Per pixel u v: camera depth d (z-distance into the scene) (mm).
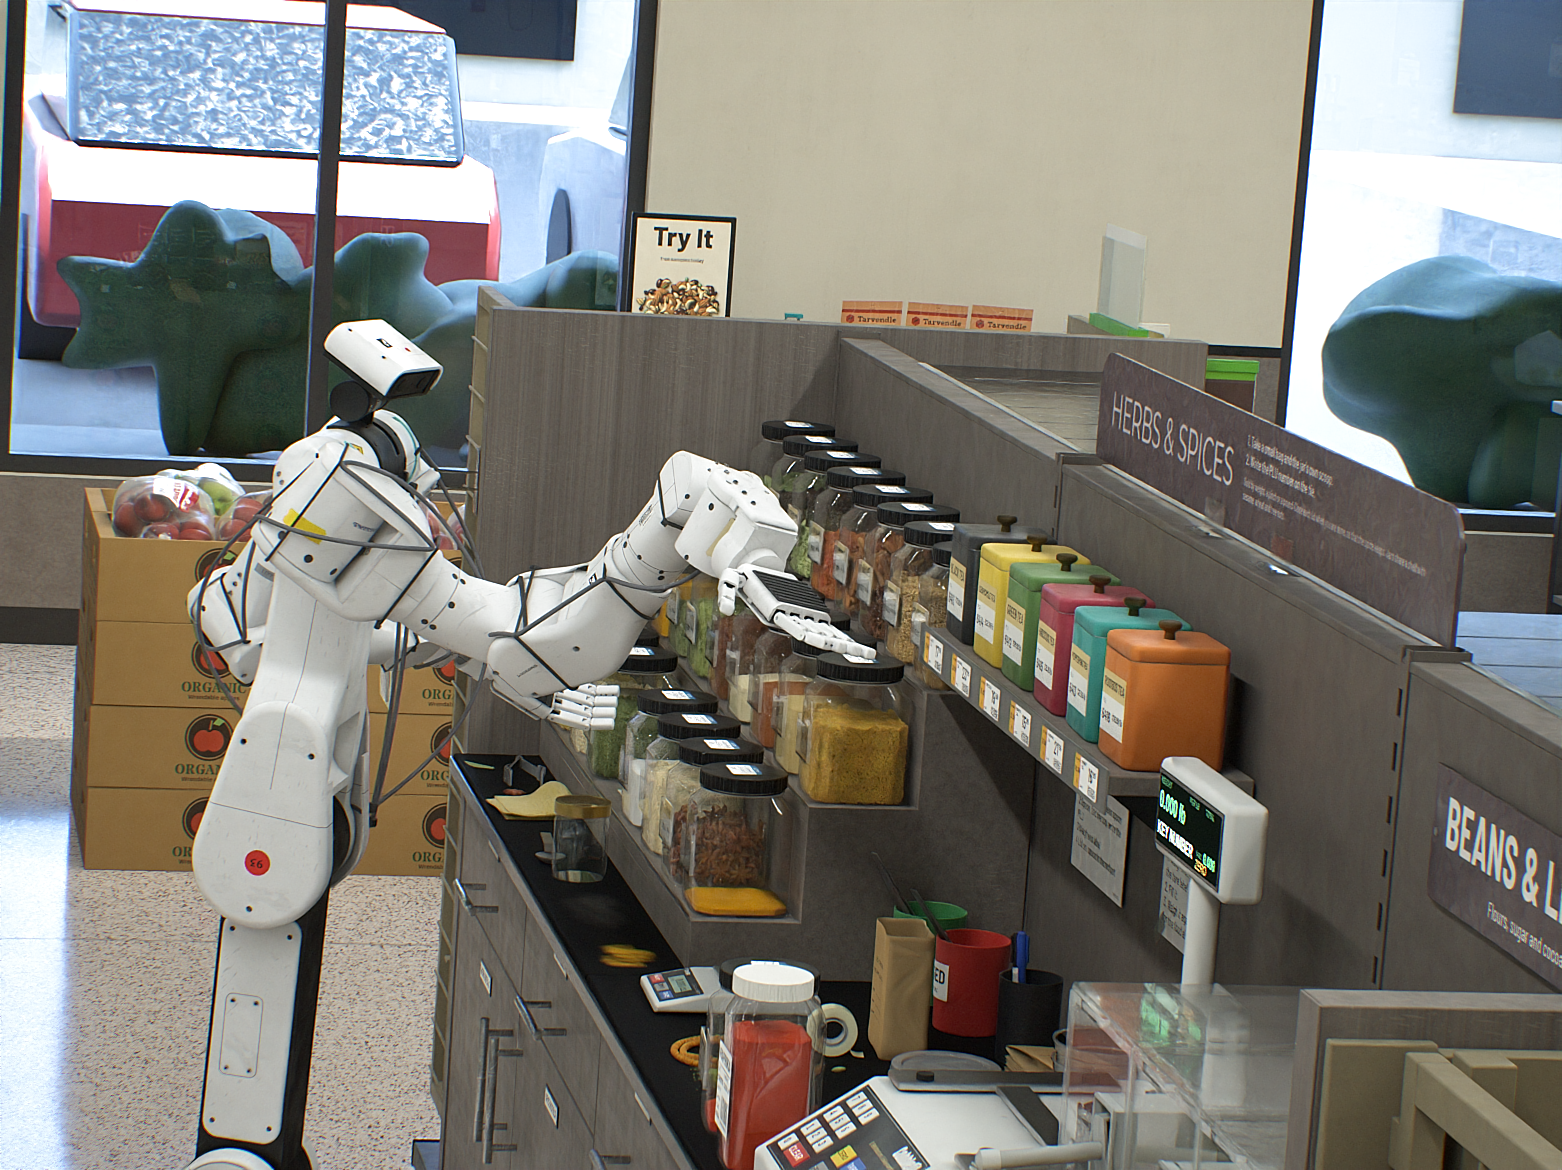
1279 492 4536
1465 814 3863
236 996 5168
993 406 5724
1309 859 4292
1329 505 4381
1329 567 4375
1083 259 12230
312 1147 5334
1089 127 12169
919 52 12040
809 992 4470
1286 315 12424
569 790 6161
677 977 5149
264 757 5064
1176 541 4758
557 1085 5535
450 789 6928
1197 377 6545
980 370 6400
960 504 5689
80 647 9900
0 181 11622
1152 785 4432
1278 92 12257
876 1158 4217
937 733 5241
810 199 12051
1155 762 4452
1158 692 4439
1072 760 4545
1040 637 4773
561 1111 5498
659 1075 4815
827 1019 4941
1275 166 12291
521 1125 5810
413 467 5220
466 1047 6339
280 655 5098
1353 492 4313
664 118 11935
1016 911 5298
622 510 6410
